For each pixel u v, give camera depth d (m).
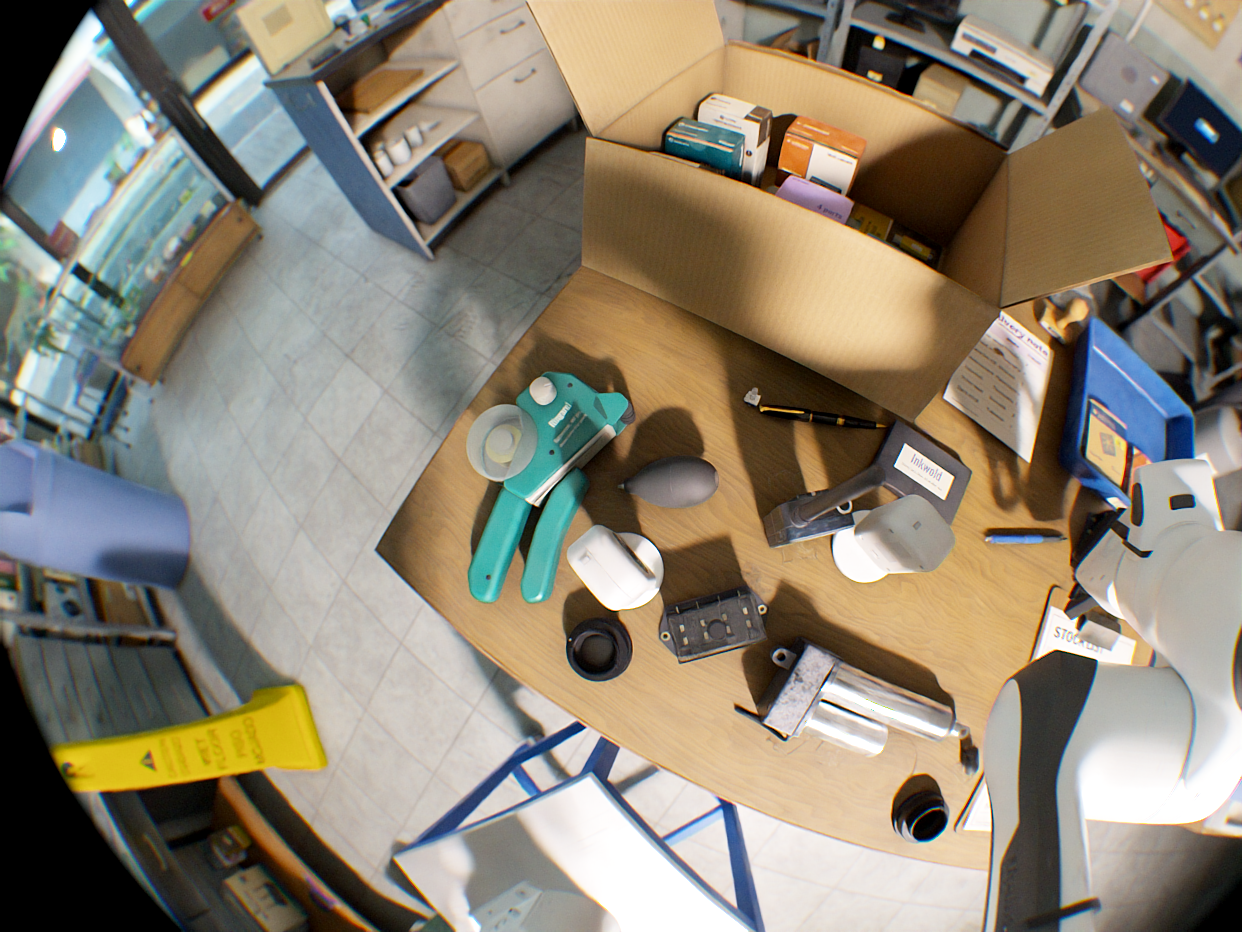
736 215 0.337
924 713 0.306
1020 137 1.458
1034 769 0.115
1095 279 0.207
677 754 0.333
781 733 0.340
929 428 0.452
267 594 0.993
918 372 0.352
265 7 0.518
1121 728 0.105
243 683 0.851
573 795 0.377
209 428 1.215
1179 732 0.082
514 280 1.430
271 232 1.657
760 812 0.308
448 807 0.803
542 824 0.358
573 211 1.553
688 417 0.456
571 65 0.293
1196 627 0.092
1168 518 0.168
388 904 0.597
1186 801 0.058
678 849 0.794
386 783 0.807
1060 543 0.397
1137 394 0.468
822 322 0.369
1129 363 0.459
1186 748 0.074
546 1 0.240
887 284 0.314
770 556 0.404
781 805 0.310
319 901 0.431
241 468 1.156
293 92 0.749
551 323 0.498
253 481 1.140
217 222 1.305
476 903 0.293
